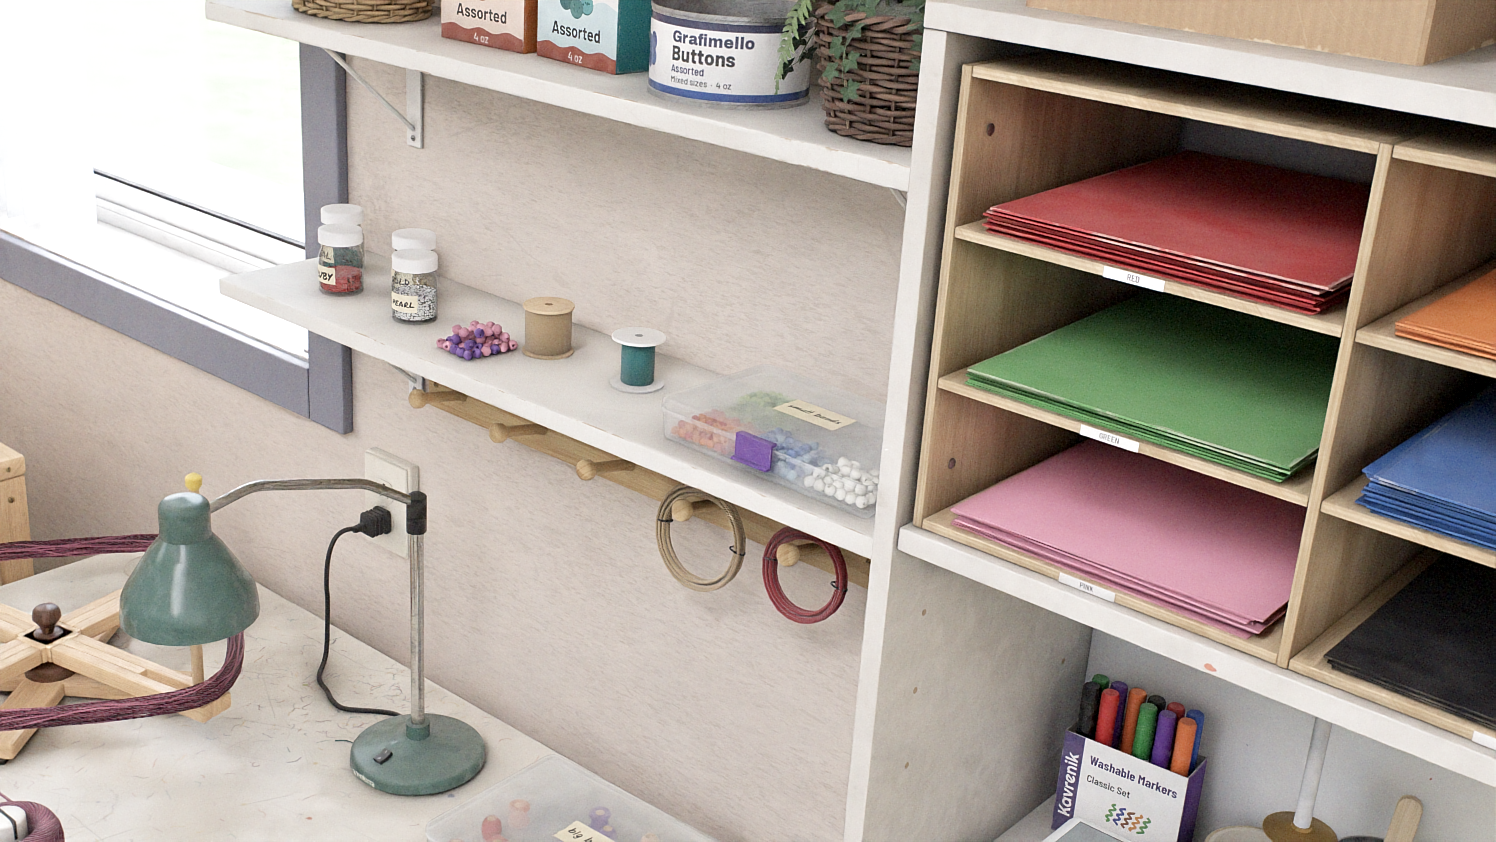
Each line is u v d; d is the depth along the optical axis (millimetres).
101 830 1762
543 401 1593
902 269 1104
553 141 1776
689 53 1397
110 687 1977
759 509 1431
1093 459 1244
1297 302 955
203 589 1617
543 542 1943
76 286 2468
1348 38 931
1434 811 1301
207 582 1620
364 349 1739
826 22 1300
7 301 2655
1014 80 1032
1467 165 873
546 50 1577
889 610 1187
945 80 1055
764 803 1807
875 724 1218
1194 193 1130
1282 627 1043
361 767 1866
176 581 1611
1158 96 987
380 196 1986
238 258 2462
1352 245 1026
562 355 1707
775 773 1785
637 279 1744
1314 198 1138
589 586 1909
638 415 1575
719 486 1455
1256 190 1150
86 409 2572
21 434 2733
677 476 1486
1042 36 997
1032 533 1117
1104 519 1145
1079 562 1094
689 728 1856
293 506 2264
